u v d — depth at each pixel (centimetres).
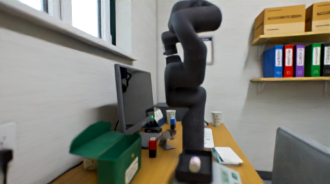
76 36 66.3
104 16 121.4
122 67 74.1
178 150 82.1
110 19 131.4
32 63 52.0
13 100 46.8
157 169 63.4
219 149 79.2
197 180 44.5
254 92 188.0
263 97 186.5
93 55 82.1
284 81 182.2
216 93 195.6
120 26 130.1
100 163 43.7
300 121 180.6
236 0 188.6
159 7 204.9
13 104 46.8
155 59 202.5
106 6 122.4
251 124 189.6
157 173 60.5
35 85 52.9
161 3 204.3
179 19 53.2
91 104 80.5
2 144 43.9
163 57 205.8
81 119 73.5
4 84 44.8
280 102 183.5
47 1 80.7
